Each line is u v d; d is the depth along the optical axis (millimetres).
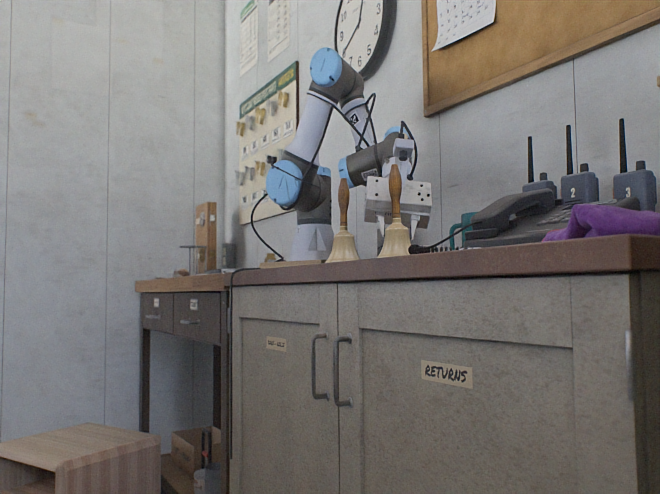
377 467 978
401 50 1656
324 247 1398
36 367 2445
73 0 2606
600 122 1101
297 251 1402
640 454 582
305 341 1215
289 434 1271
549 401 679
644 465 584
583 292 634
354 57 1810
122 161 2675
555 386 672
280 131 2324
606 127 1090
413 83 1604
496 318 743
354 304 1038
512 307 721
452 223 1453
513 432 725
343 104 1381
